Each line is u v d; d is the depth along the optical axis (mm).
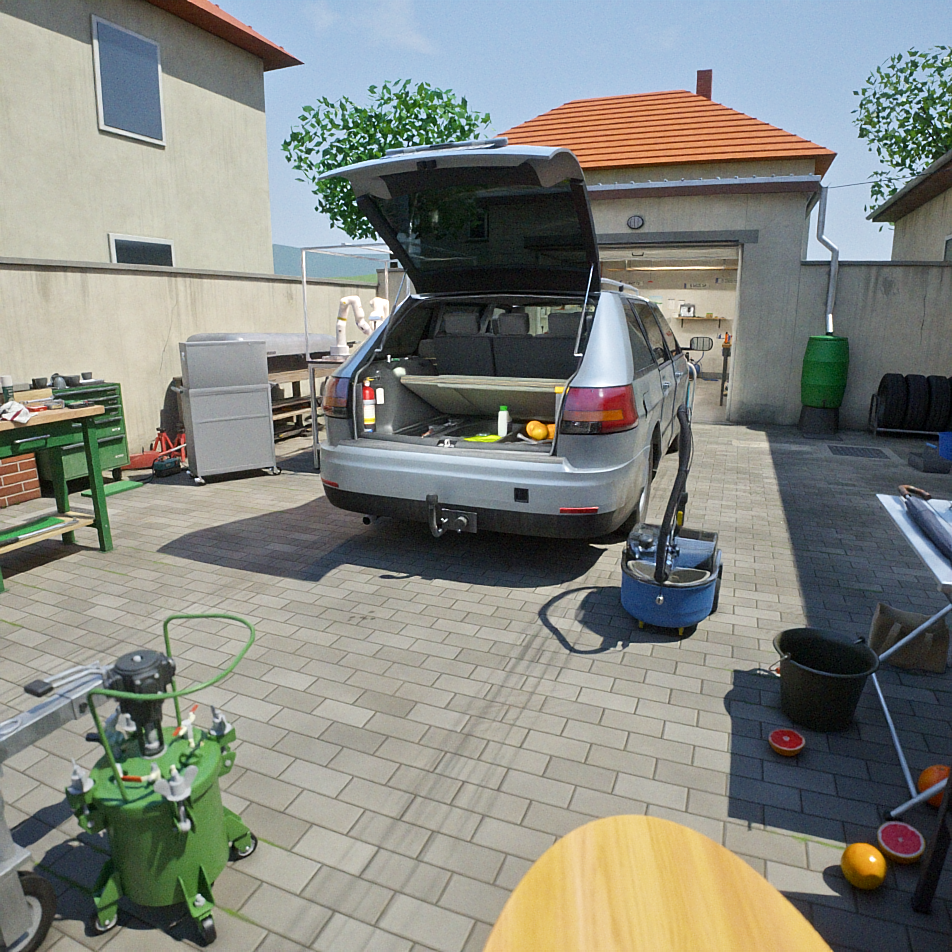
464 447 3126
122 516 4147
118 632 2607
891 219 11666
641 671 2346
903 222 11239
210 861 1326
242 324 6842
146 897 1264
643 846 1026
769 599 2938
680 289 13326
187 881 1285
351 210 16189
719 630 2650
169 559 3414
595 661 2418
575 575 3228
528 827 1615
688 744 1933
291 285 7531
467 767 1840
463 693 2212
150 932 1296
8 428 2889
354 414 3350
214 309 6444
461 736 1981
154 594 2977
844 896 1382
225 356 4812
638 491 3393
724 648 2504
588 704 2146
